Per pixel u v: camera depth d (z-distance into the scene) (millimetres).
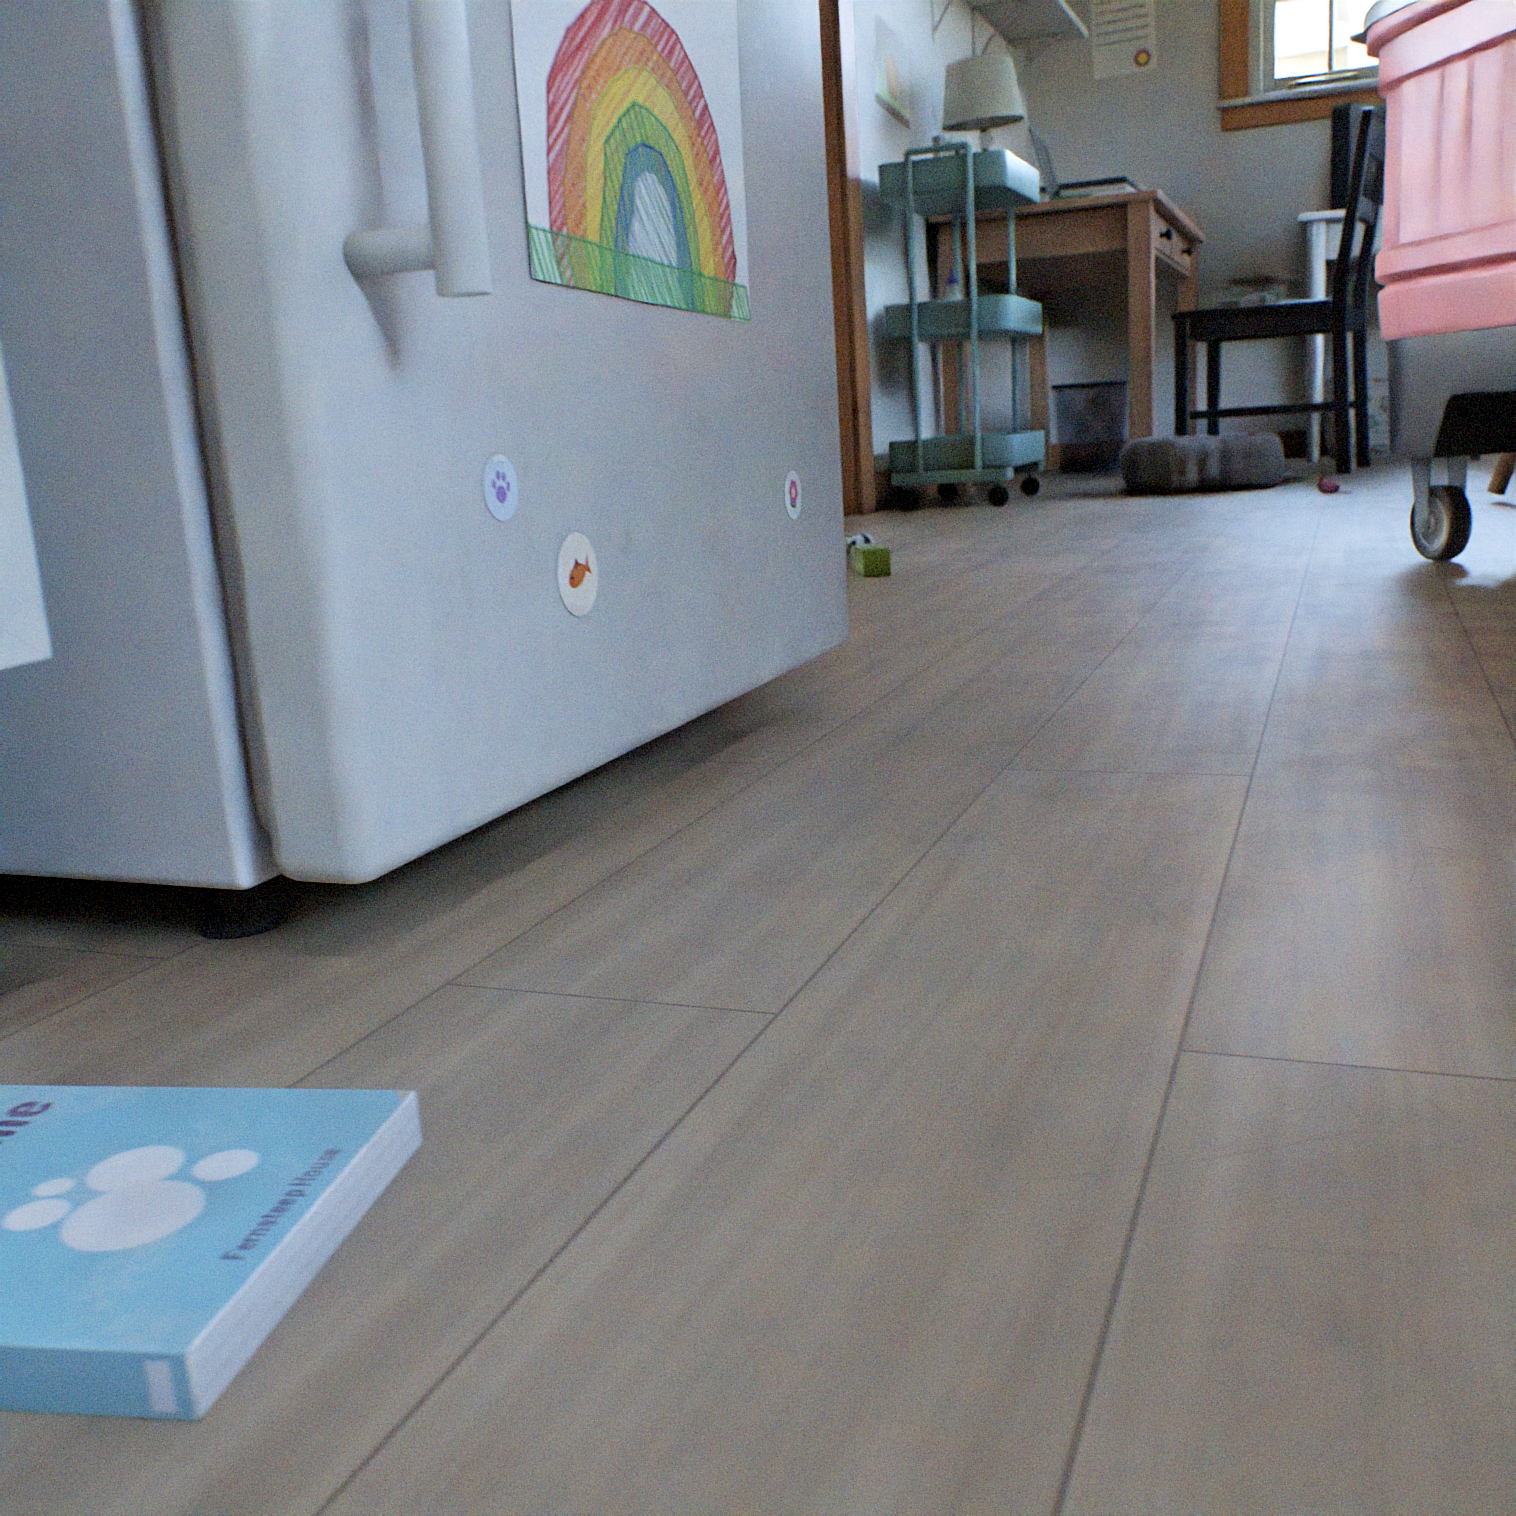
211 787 649
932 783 920
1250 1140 455
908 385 3881
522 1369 366
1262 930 633
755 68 1016
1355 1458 317
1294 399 5085
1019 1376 351
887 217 3676
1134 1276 388
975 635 1516
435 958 663
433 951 672
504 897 745
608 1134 486
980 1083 506
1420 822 774
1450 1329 359
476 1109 510
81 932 732
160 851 668
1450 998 551
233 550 618
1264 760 925
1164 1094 489
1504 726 975
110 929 734
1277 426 5123
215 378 601
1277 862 723
